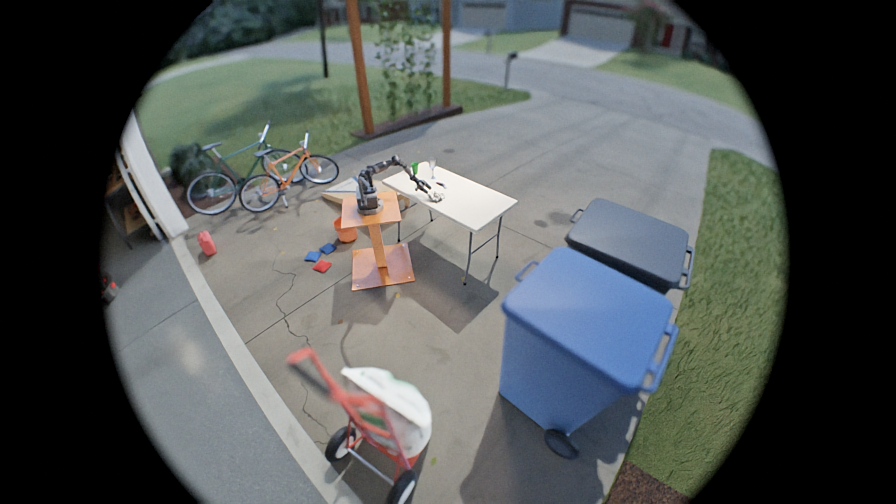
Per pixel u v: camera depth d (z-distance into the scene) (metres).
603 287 1.518
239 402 2.054
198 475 1.639
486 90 10.337
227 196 4.263
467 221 2.446
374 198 2.489
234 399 2.069
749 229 3.815
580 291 1.500
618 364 1.198
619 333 1.311
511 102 9.216
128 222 3.479
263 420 1.969
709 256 3.297
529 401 1.843
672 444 1.822
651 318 1.365
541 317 1.385
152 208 3.223
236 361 2.304
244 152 5.456
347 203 2.713
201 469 1.674
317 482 1.701
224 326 2.556
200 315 2.639
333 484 1.698
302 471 1.742
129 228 3.370
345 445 1.751
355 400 0.932
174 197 4.326
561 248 1.747
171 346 2.373
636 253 1.711
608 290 1.502
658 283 1.585
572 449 1.654
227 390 2.117
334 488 1.681
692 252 1.802
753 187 5.253
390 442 1.536
